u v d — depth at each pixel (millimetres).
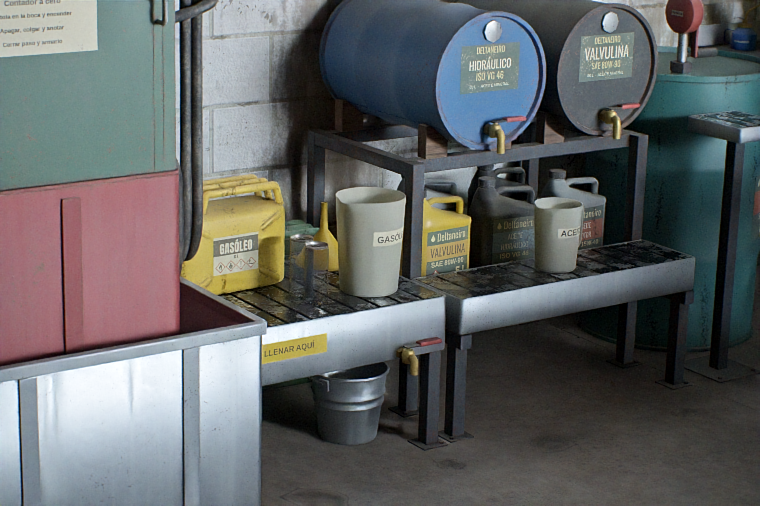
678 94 5307
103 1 3625
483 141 4806
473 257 5121
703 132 5152
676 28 5309
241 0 5003
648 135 5368
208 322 4121
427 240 4900
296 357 4367
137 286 3841
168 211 3840
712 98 5310
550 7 5030
